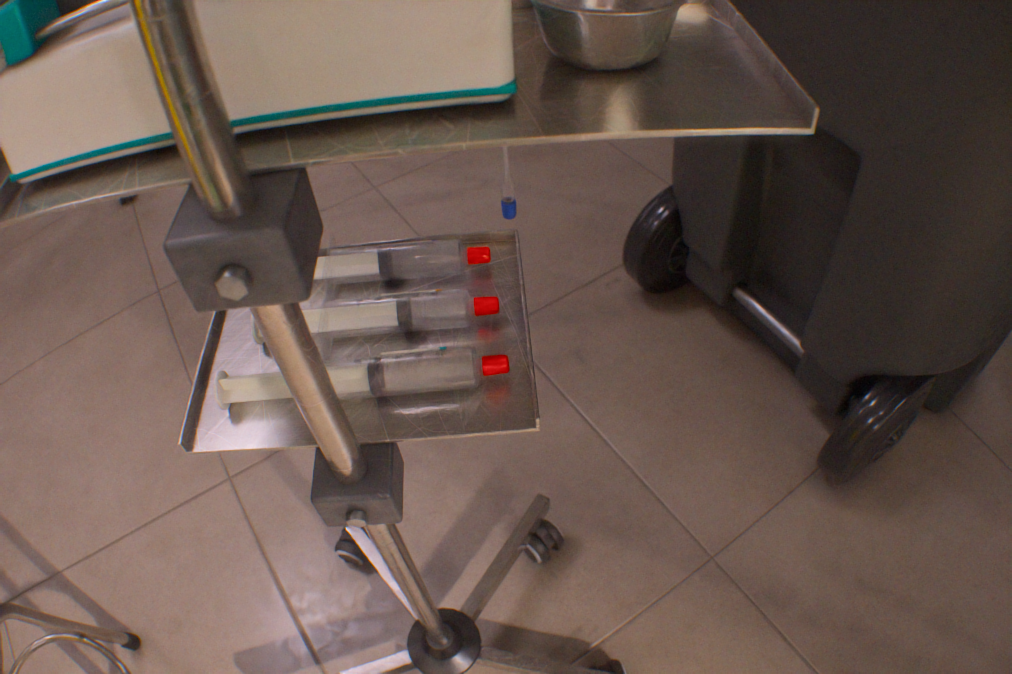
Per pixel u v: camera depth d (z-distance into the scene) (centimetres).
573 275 142.6
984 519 99.0
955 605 89.7
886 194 72.5
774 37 76.0
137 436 119.6
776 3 72.5
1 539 103.0
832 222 92.4
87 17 25.1
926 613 89.8
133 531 106.1
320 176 171.5
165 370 130.3
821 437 113.5
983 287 69.4
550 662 81.2
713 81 32.5
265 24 25.9
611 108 30.8
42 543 103.4
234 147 25.7
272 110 29.3
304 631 95.2
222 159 25.3
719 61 34.1
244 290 27.9
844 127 73.6
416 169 170.8
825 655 88.2
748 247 112.8
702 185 105.7
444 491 110.7
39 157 28.8
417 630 83.7
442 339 53.4
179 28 20.6
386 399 49.8
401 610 97.4
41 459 116.0
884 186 72.3
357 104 29.6
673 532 103.9
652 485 109.6
